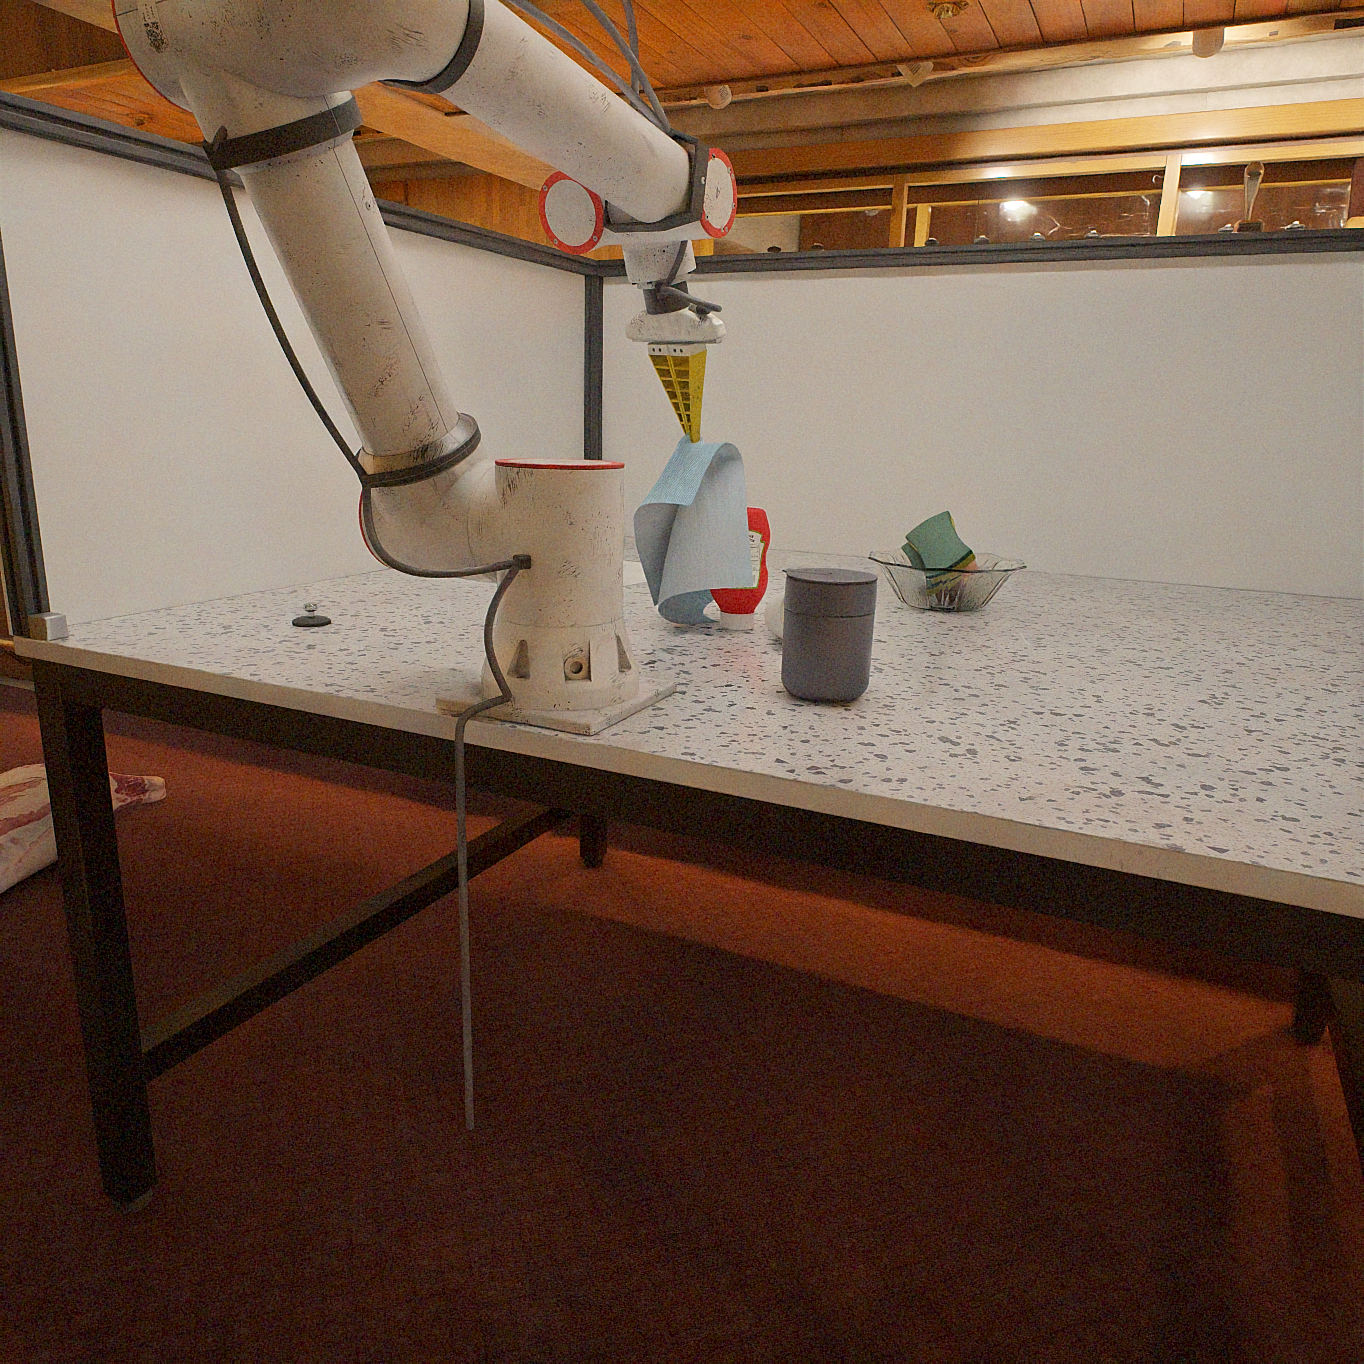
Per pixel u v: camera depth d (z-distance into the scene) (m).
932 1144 1.540
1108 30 2.208
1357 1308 1.272
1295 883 0.642
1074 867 0.710
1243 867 0.653
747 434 2.095
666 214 0.966
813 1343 1.203
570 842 2.579
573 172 0.871
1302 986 1.808
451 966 1.991
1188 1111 1.630
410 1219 1.369
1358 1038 1.450
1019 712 0.977
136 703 1.116
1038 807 0.736
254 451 1.443
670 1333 1.210
